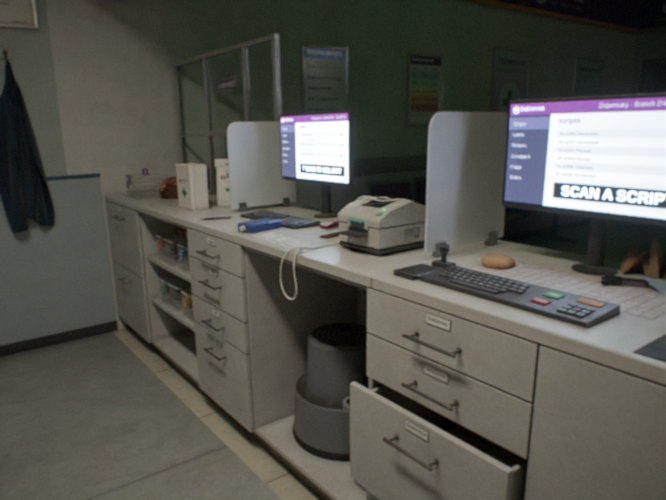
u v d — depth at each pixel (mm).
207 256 2153
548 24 5764
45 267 3294
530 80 5768
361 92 4462
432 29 4789
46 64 3079
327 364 1949
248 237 1956
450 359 1228
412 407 1591
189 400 2666
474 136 1593
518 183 1483
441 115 1493
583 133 1314
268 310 2106
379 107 4607
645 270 1349
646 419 890
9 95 2949
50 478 2079
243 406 2196
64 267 3360
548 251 1644
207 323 2279
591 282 1313
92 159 3331
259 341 2109
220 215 2478
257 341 2104
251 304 2054
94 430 2412
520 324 1060
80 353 3263
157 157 3569
